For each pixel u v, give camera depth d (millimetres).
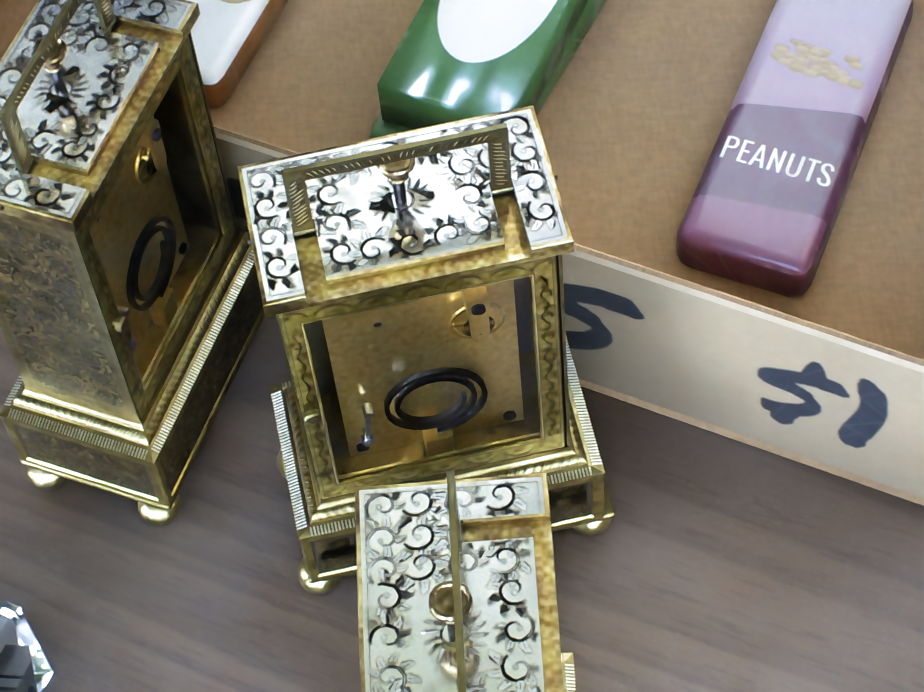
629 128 723
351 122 732
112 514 659
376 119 712
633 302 622
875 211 699
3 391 686
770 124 698
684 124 723
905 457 625
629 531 645
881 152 712
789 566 635
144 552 651
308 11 761
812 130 696
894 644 619
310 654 629
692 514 647
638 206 705
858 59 711
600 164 716
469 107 686
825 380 612
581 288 628
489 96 688
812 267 671
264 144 644
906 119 719
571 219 704
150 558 649
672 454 658
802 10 724
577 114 728
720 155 693
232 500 659
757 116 700
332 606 637
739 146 694
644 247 696
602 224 702
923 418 605
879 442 625
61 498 663
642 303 621
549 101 732
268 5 745
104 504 661
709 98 729
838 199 685
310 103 738
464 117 689
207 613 638
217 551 649
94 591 644
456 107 687
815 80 707
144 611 640
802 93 704
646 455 659
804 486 649
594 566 639
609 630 627
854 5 724
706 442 660
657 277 609
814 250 672
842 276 686
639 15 751
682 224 681
